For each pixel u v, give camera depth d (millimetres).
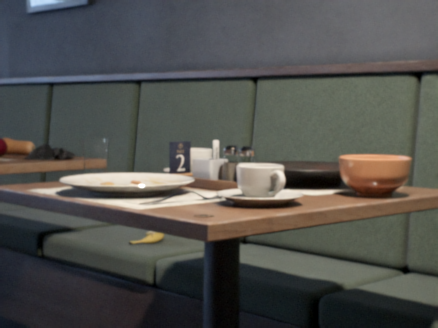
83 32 3482
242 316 2131
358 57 2436
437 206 1567
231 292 1633
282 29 2652
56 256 2745
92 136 3281
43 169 2381
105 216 1354
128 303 2494
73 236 2756
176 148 1738
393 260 2213
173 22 3049
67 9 3562
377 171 1462
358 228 2302
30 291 2917
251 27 2754
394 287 2004
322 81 2430
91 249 2598
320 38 2539
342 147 2360
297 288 1991
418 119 2191
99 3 3387
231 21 2823
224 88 2737
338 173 1617
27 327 3039
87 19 3455
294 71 2493
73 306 2718
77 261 2653
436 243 2120
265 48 2711
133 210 1297
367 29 2408
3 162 2367
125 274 2467
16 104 3733
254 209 1315
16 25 3883
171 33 3060
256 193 1357
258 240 2583
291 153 2501
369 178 1468
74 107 3388
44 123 3552
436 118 2142
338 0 2481
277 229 1258
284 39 2648
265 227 1239
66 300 2747
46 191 1569
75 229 2935
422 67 2166
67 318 2747
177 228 1209
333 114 2392
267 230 1243
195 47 2965
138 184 1587
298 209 1319
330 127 2397
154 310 2402
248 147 1576
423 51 2274
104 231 2867
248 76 2641
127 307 2498
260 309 2056
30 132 3629
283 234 2505
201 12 2933
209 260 1632
